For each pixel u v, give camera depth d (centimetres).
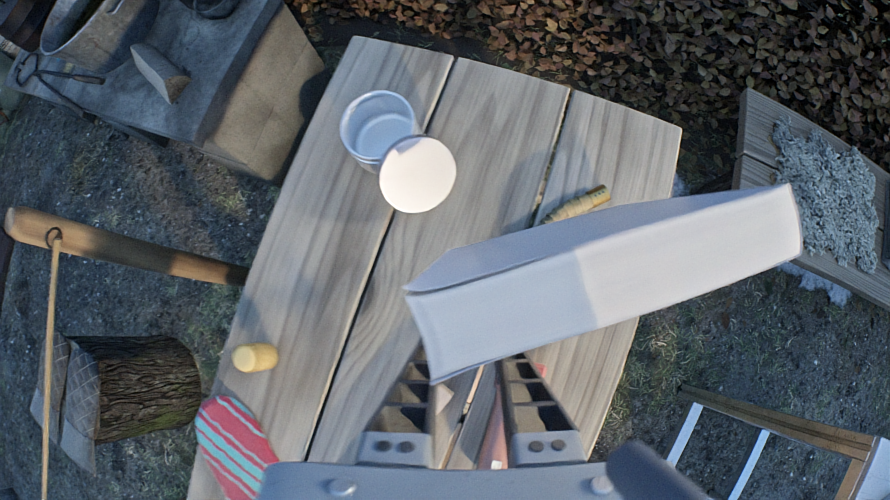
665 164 38.2
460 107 41.6
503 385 14.5
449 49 141.2
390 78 43.1
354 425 37.2
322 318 39.4
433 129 41.5
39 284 148.5
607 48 112.4
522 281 11.8
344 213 41.0
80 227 61.4
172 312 136.0
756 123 79.6
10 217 45.9
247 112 107.7
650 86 118.0
